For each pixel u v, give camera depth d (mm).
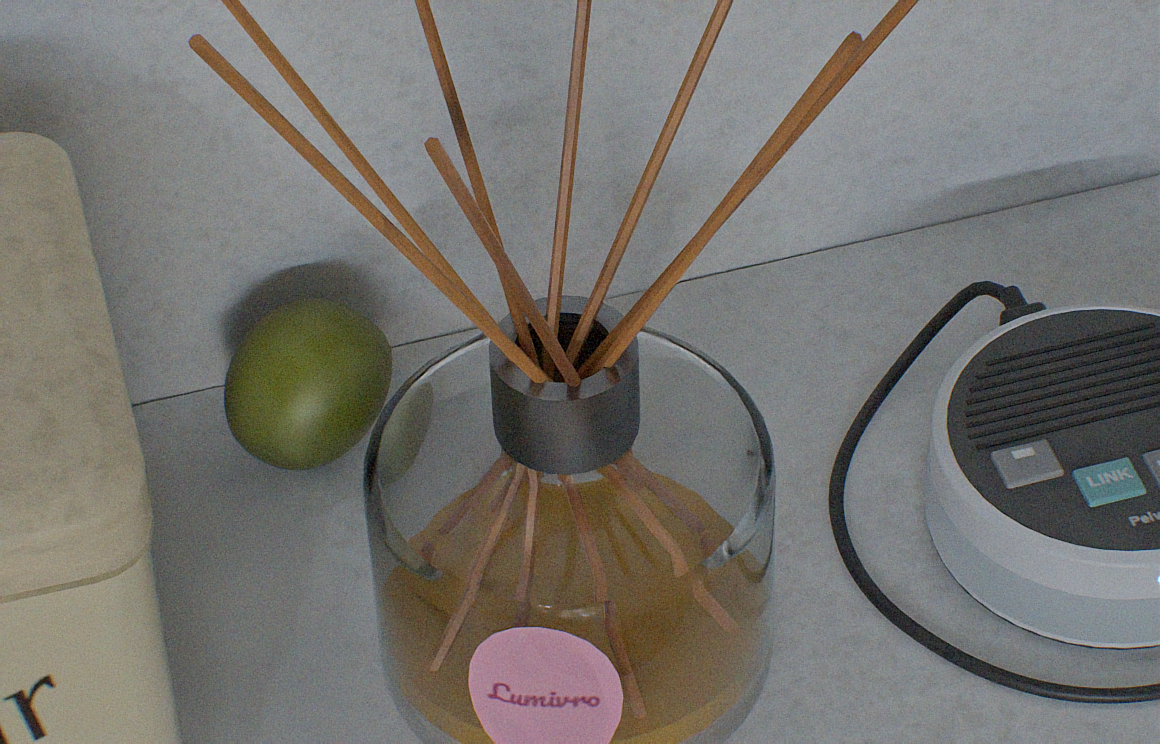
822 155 866
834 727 777
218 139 806
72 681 682
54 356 676
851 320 869
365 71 805
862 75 851
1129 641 784
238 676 791
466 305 691
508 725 747
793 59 841
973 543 787
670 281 685
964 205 893
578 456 727
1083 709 778
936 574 808
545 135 835
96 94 787
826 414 846
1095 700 777
